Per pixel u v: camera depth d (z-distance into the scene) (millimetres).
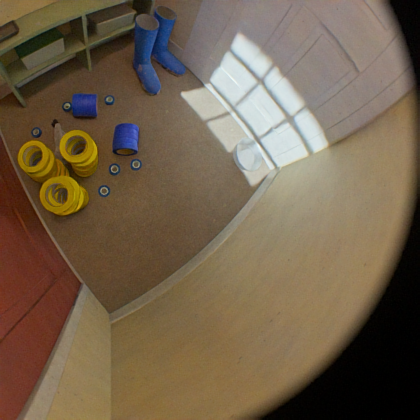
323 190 355
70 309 464
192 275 627
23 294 346
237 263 485
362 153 225
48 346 246
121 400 149
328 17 236
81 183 904
